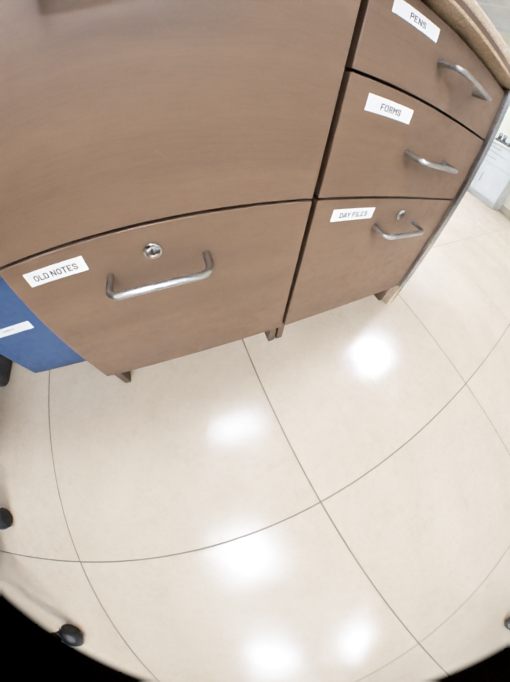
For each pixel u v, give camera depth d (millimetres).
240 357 569
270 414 484
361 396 542
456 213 1645
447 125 268
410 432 482
